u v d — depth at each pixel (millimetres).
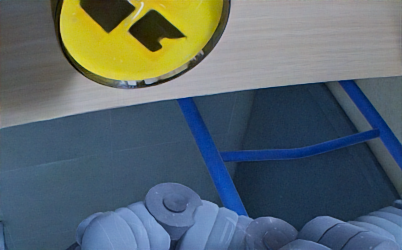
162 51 233
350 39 355
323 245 82
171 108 1407
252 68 365
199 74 360
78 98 356
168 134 1500
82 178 1589
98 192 1671
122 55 230
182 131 1502
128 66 237
